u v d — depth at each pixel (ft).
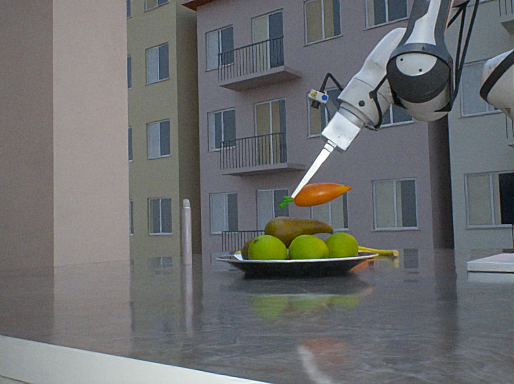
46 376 1.360
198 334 1.425
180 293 2.360
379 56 3.220
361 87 3.217
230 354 1.188
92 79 6.050
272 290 2.375
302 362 1.101
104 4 6.247
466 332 1.354
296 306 1.877
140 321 1.657
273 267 2.973
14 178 5.249
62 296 2.372
